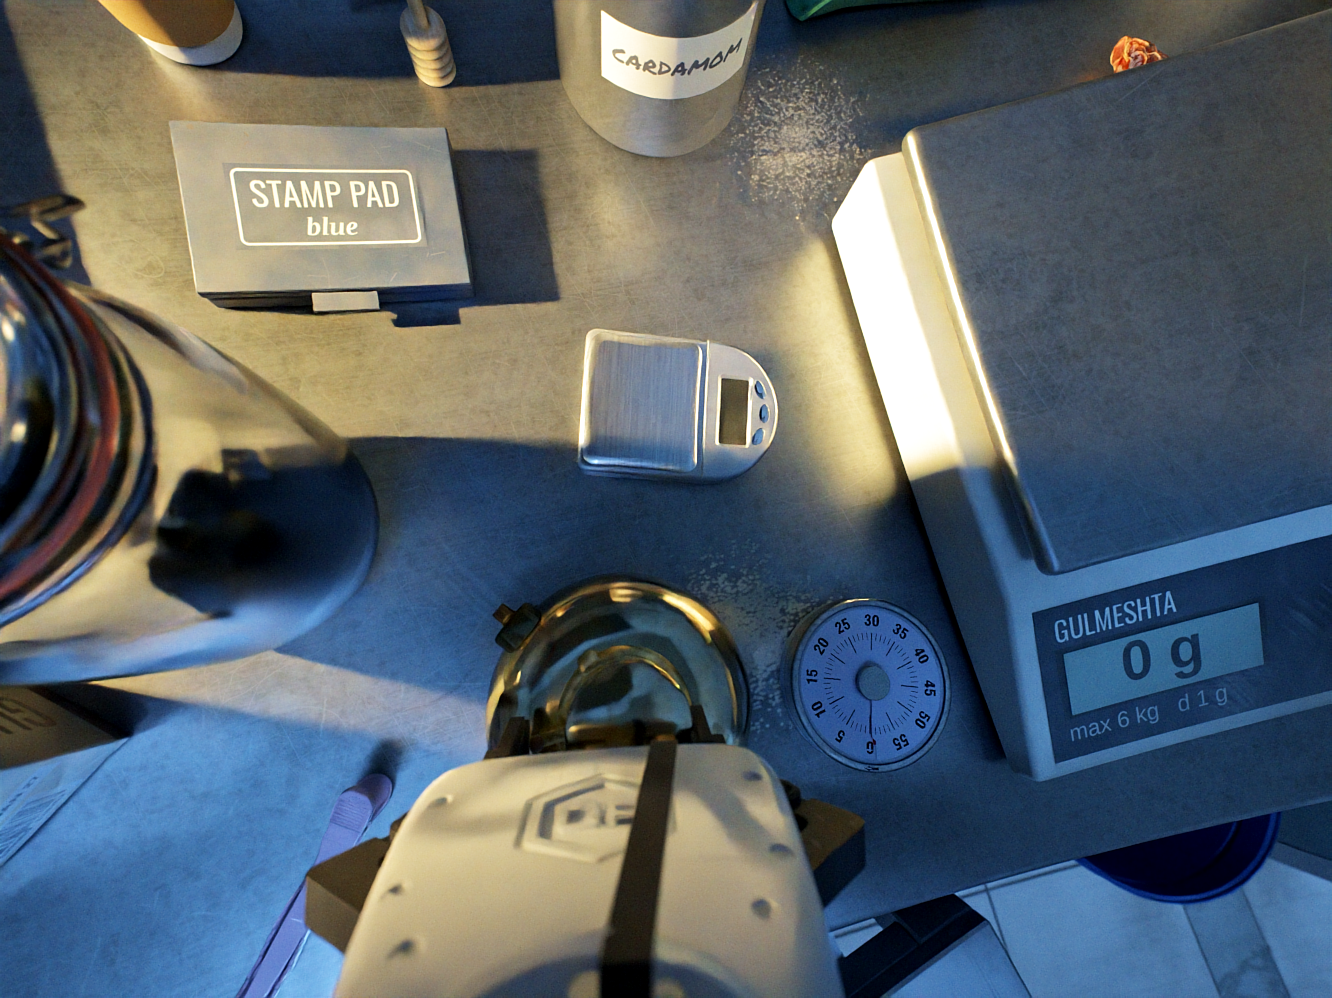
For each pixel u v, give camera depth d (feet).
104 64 1.232
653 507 1.237
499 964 0.397
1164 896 3.184
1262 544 1.150
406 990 0.431
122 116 1.223
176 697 1.103
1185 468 1.059
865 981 1.265
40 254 0.626
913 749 1.151
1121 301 1.088
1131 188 1.117
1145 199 1.117
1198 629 1.153
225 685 1.113
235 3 1.249
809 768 1.204
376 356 1.215
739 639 1.219
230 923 1.072
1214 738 1.303
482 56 1.321
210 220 1.159
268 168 1.182
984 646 1.177
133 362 0.618
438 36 1.223
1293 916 4.282
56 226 1.185
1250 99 1.159
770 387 1.250
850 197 1.236
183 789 1.088
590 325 1.273
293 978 1.071
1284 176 1.147
